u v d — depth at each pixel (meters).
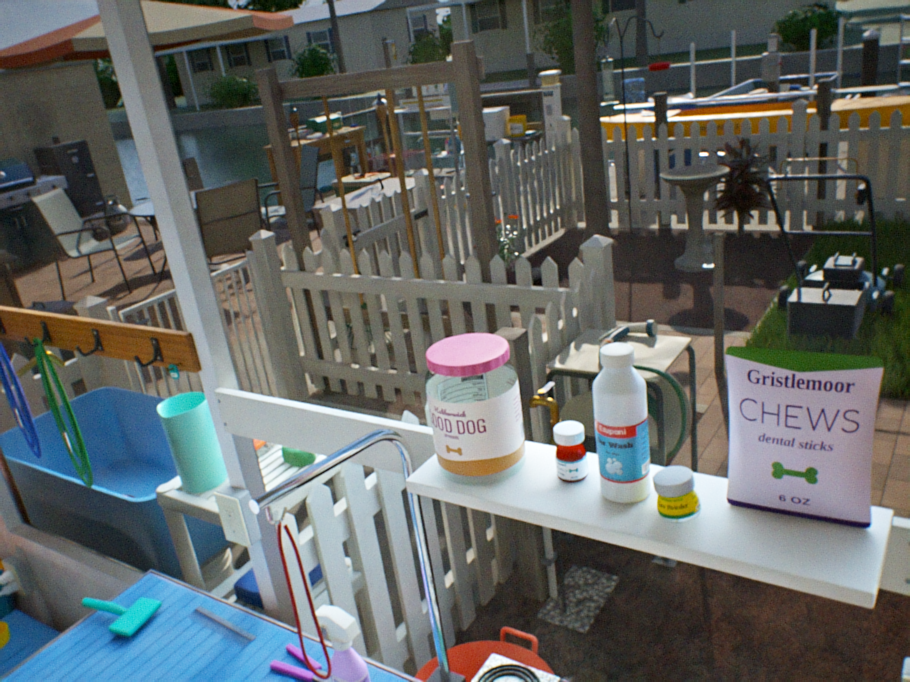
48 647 1.636
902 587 0.894
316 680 1.438
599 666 2.424
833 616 2.478
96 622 1.690
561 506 0.959
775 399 0.819
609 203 7.026
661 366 2.641
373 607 2.149
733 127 6.209
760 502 0.887
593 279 3.138
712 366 4.233
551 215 6.965
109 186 10.666
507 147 6.172
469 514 2.538
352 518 2.039
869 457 0.808
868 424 0.792
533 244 6.979
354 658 1.326
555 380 2.945
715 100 6.434
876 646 2.346
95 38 5.696
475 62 3.313
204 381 1.540
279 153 4.062
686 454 3.465
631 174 6.811
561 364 2.769
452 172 11.024
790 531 0.856
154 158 1.363
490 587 2.690
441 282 3.722
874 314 4.455
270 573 1.689
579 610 2.653
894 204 5.793
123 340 1.616
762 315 4.780
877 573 0.779
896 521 0.877
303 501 3.550
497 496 0.998
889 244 5.418
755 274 5.465
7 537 2.477
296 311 4.463
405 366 4.113
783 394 0.814
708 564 0.846
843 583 0.772
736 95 11.161
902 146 6.546
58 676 1.552
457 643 2.599
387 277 3.926
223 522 1.636
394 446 1.279
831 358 0.789
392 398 4.261
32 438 1.966
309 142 9.249
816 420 0.803
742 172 6.087
